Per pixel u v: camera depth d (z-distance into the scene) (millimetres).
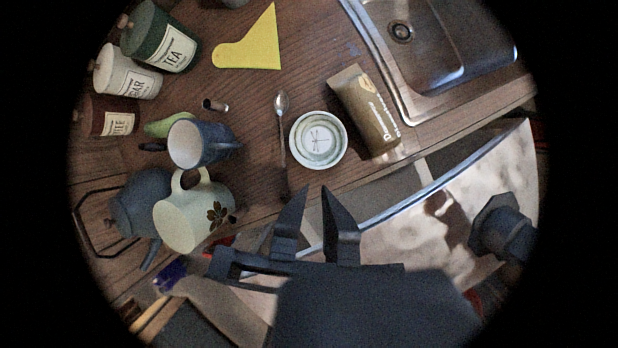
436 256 331
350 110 213
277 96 256
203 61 263
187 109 285
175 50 204
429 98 230
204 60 262
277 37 240
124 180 361
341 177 276
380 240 338
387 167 263
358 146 263
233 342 1961
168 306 1637
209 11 240
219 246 99
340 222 123
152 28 146
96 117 194
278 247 105
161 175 289
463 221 306
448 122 234
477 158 284
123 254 279
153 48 169
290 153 278
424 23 332
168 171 320
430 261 335
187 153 240
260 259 98
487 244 274
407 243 333
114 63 163
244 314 1679
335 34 231
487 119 220
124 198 216
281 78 255
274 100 256
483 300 1272
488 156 271
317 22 229
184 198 210
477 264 322
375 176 268
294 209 129
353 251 110
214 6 237
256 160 288
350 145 264
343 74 220
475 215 299
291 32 238
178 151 223
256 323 1697
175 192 208
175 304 1661
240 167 294
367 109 196
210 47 256
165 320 1337
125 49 148
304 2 223
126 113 264
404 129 248
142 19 135
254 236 1378
